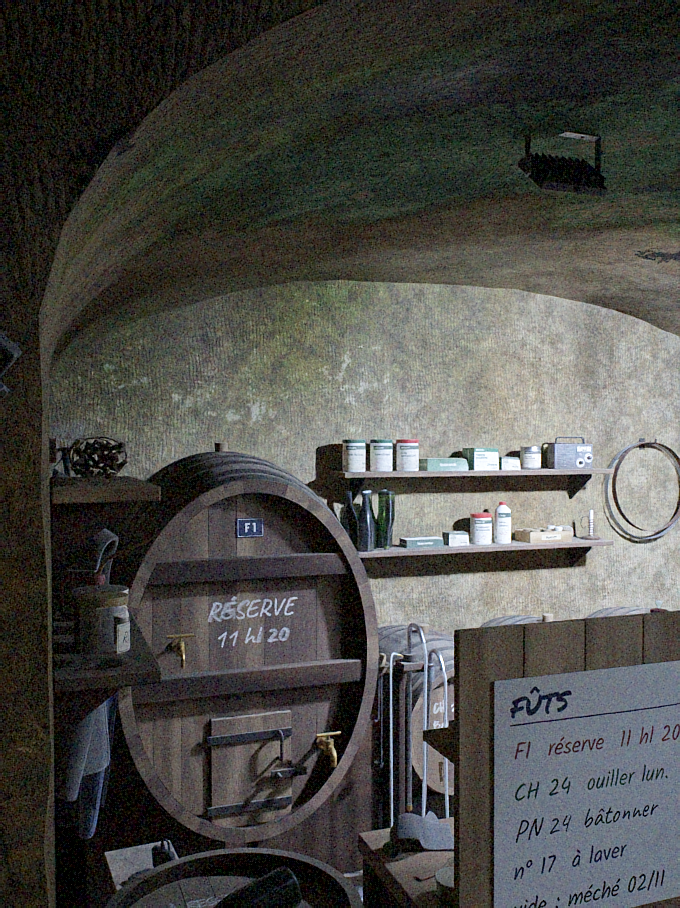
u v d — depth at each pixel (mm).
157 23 1131
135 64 1155
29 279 1255
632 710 1706
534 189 2820
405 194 2615
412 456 4307
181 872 1985
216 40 1164
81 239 1463
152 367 4020
